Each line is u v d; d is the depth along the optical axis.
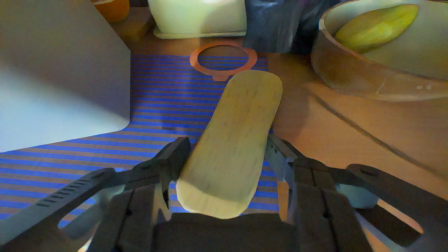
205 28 0.205
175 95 0.157
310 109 0.144
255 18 0.177
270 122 0.096
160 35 0.214
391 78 0.087
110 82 0.128
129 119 0.139
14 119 0.083
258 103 0.103
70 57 0.093
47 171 0.120
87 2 0.133
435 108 0.139
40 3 0.084
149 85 0.167
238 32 0.209
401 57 0.150
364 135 0.127
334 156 0.119
